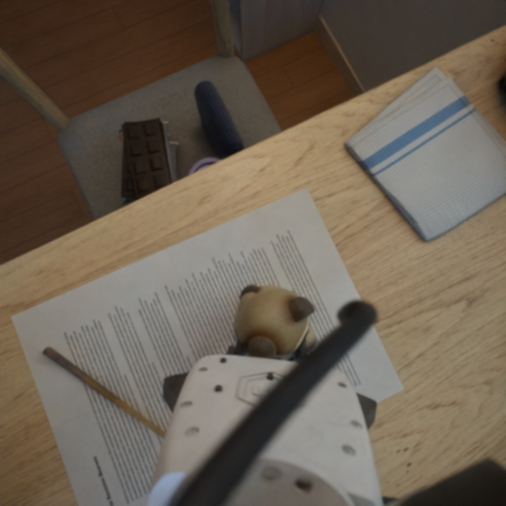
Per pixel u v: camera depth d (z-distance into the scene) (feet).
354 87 3.663
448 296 1.163
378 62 3.168
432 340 1.139
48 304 1.094
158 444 1.053
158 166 1.732
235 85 2.133
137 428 1.057
